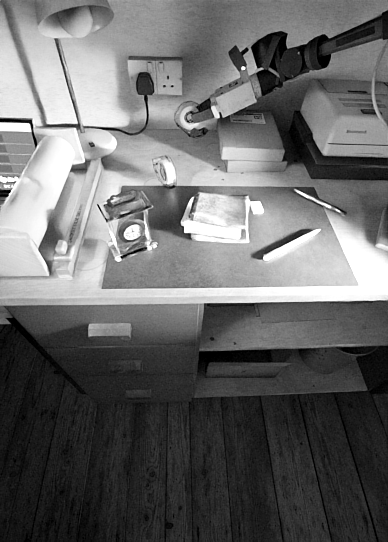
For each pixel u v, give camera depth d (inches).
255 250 24.21
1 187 34.25
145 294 21.21
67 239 22.83
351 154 29.01
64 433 46.22
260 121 32.70
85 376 35.81
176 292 21.42
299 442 46.78
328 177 30.38
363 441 47.16
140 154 32.57
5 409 47.95
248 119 32.88
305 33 29.68
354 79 33.28
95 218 25.91
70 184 28.64
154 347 29.61
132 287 21.47
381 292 22.16
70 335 26.77
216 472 43.86
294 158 33.33
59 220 25.46
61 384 50.86
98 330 24.93
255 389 48.74
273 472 44.12
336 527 40.26
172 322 25.52
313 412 49.68
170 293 21.35
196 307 23.67
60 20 19.37
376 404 50.82
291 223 26.43
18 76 31.58
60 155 25.65
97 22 21.86
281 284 22.17
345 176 30.36
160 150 33.23
